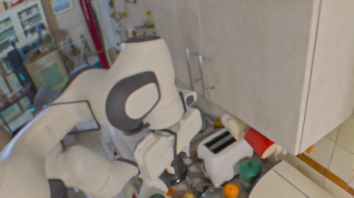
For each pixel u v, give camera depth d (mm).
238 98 676
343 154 907
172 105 432
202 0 540
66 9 3119
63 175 438
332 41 457
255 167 1105
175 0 622
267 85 559
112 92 297
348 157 896
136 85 320
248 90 622
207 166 1093
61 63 3393
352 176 968
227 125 847
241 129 828
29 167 210
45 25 2830
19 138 226
